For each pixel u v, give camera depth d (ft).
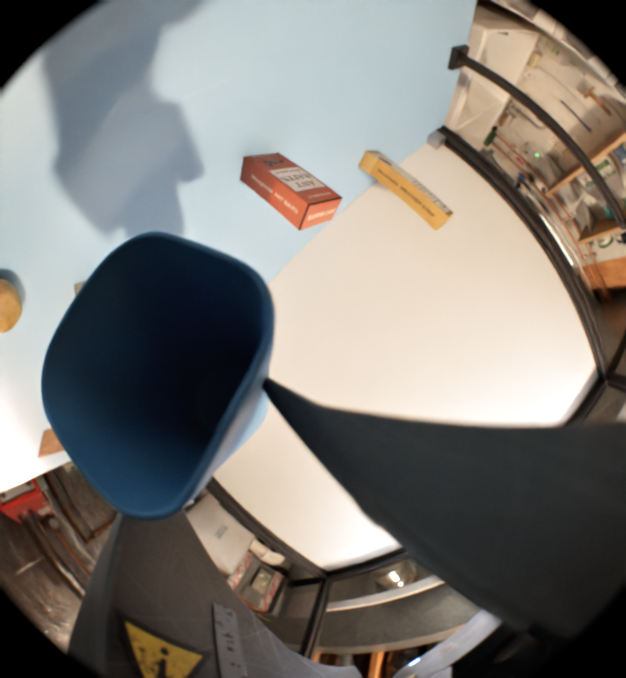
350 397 1.758
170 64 0.184
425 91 0.726
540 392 1.336
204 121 0.425
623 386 0.675
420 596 1.400
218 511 2.846
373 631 1.161
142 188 0.474
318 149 0.870
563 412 1.250
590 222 1.342
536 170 1.873
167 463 0.185
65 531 1.588
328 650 1.130
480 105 1.279
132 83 0.167
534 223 1.122
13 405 0.361
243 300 0.196
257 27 0.184
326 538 1.957
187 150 0.481
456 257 1.465
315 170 1.009
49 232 0.286
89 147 0.227
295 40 0.272
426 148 1.390
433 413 1.610
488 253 1.388
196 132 0.444
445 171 1.384
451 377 1.556
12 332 0.292
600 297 2.021
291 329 1.821
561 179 1.368
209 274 0.188
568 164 1.155
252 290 0.167
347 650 1.043
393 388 1.673
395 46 0.364
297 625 1.710
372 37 0.307
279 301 1.824
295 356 1.833
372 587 2.001
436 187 1.429
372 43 0.340
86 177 0.286
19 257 0.223
